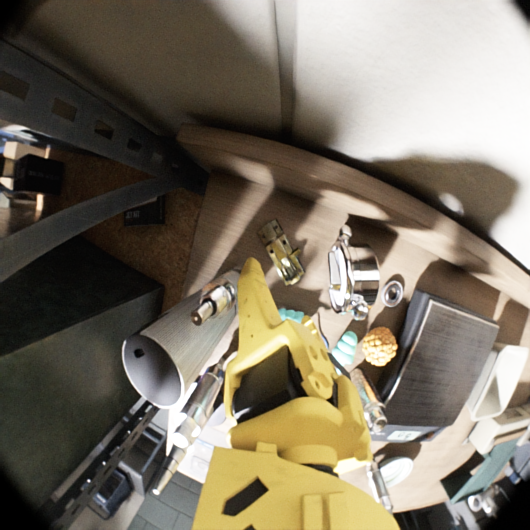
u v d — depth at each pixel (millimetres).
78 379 155
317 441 51
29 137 464
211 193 242
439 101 53
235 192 238
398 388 187
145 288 303
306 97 95
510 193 63
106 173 354
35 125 57
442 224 127
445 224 126
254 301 93
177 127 195
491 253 119
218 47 72
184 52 78
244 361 79
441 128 65
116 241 359
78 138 90
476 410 159
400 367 194
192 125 148
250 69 85
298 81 84
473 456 204
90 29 52
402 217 137
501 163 53
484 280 190
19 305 113
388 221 169
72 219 106
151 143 167
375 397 174
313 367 57
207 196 243
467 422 208
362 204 155
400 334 209
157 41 69
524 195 54
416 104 63
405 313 220
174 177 226
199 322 113
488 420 175
